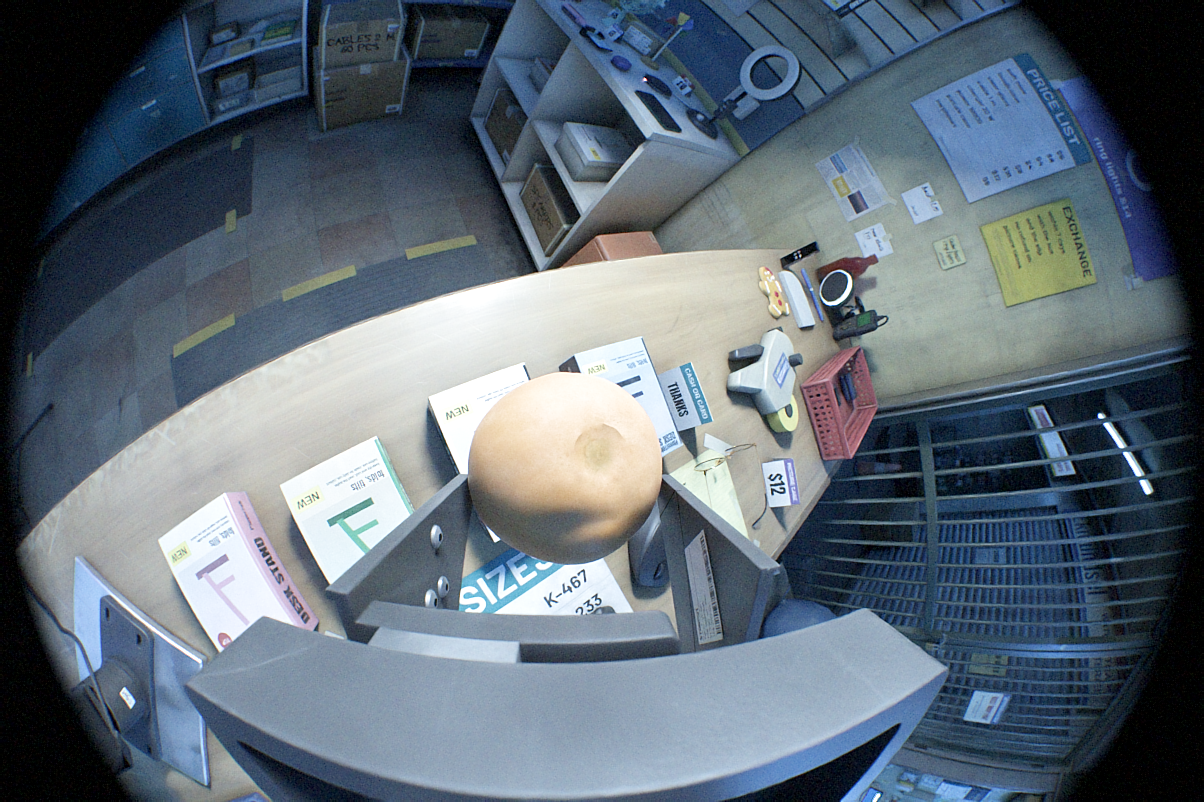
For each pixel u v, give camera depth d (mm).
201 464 166
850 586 2576
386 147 1052
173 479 146
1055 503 1375
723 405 483
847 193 665
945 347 627
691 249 1177
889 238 636
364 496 217
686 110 731
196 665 115
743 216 955
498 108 1072
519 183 1276
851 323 722
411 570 64
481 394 274
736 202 947
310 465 225
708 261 520
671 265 470
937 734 879
